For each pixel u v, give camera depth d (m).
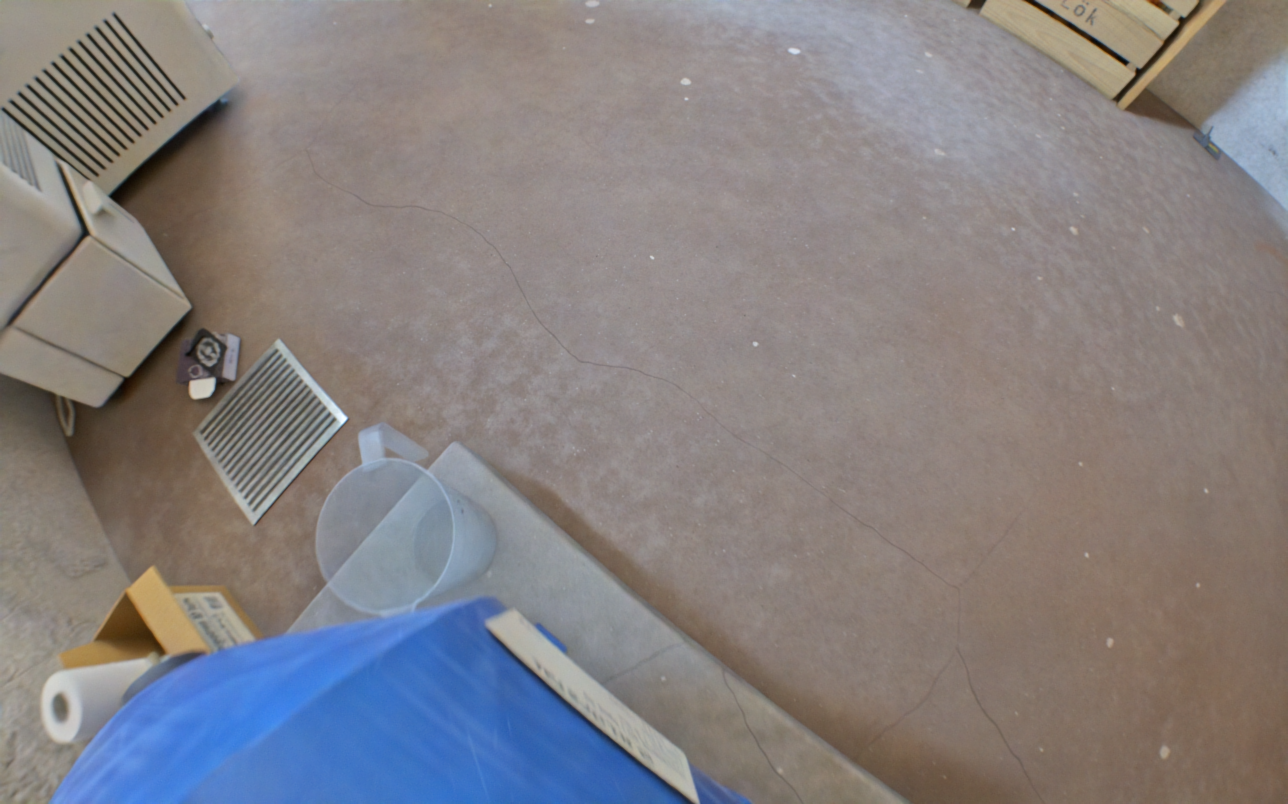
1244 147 0.821
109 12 0.506
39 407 0.557
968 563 0.534
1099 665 0.483
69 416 0.583
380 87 0.815
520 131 0.762
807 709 0.482
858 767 0.421
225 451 0.567
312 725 0.116
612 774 0.168
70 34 0.476
